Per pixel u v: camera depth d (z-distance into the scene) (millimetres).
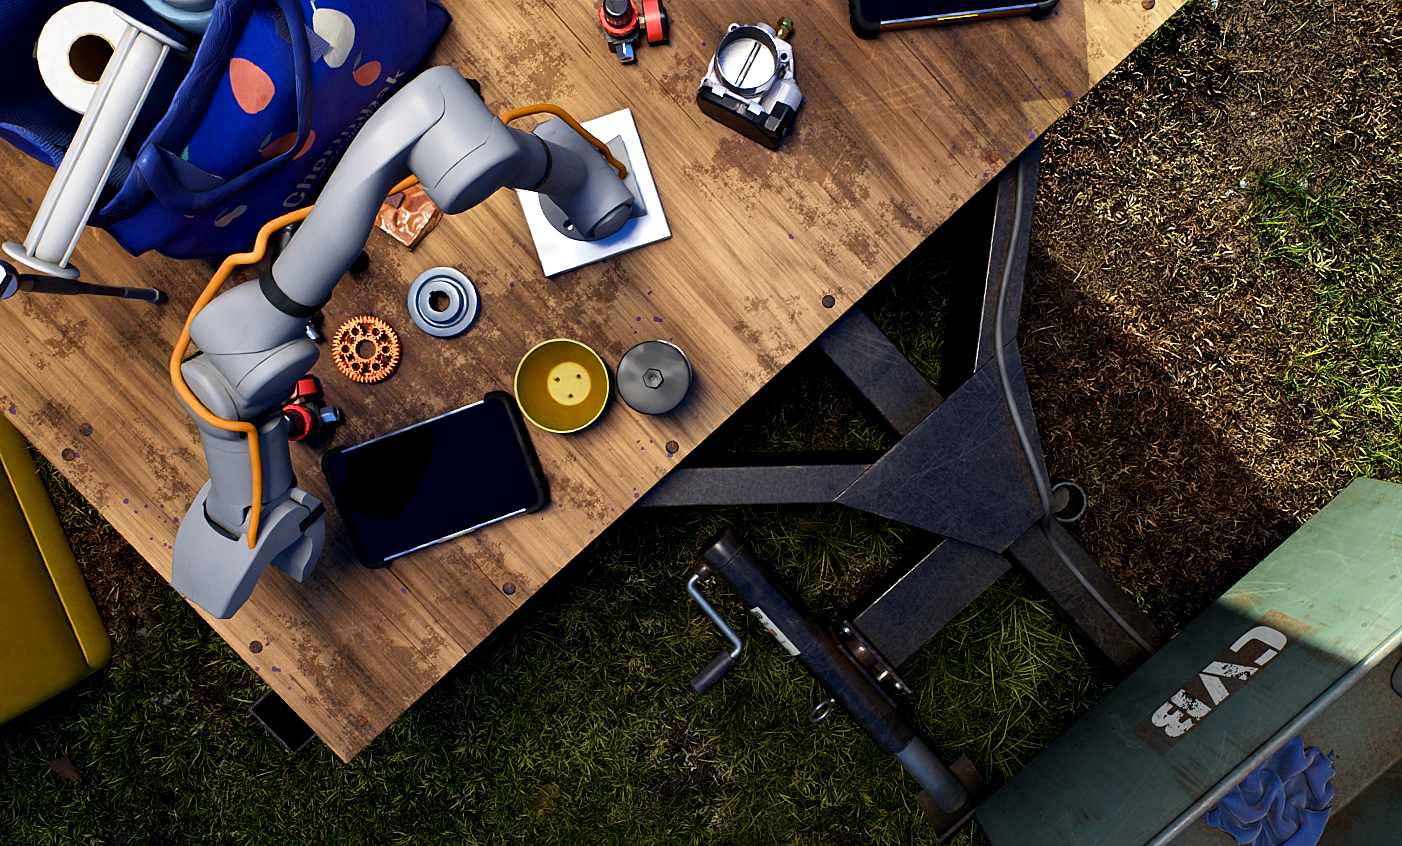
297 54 861
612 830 1753
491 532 1134
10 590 1535
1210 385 1712
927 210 1111
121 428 1120
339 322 1113
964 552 1302
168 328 1112
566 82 1096
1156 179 1686
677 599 1727
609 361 1120
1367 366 1710
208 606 862
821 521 1708
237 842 1740
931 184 1108
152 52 794
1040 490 1195
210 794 1742
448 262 1109
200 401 751
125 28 801
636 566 1726
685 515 1684
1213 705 1008
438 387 1120
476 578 1138
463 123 617
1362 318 1703
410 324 1114
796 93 1061
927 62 1098
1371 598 965
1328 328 1705
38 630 1562
